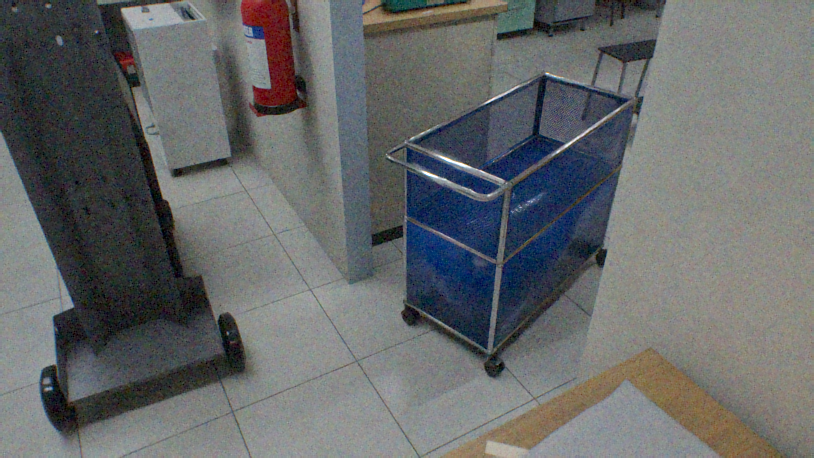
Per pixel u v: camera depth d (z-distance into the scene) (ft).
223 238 8.095
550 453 2.340
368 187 6.730
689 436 2.417
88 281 5.531
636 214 2.880
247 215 8.565
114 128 4.919
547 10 15.409
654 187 2.737
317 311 6.931
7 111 4.434
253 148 9.929
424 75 6.997
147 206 5.289
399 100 6.993
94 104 4.864
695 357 2.802
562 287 7.336
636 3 18.302
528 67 13.765
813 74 2.001
